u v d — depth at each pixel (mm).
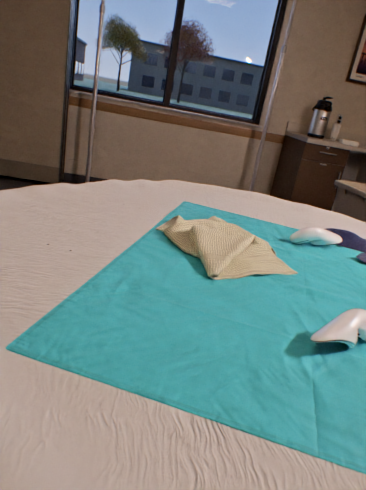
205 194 1510
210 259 844
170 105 4009
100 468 371
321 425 478
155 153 4142
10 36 3390
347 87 4099
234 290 780
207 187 1568
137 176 4210
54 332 551
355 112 4202
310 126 3931
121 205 1177
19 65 3477
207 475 387
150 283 742
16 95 3561
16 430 381
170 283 757
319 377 567
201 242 907
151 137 4079
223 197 1518
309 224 1375
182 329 617
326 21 3851
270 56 3937
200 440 425
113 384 478
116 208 1141
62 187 1210
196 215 1221
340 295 851
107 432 412
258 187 4394
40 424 401
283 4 3781
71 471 359
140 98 4012
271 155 4277
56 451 375
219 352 579
